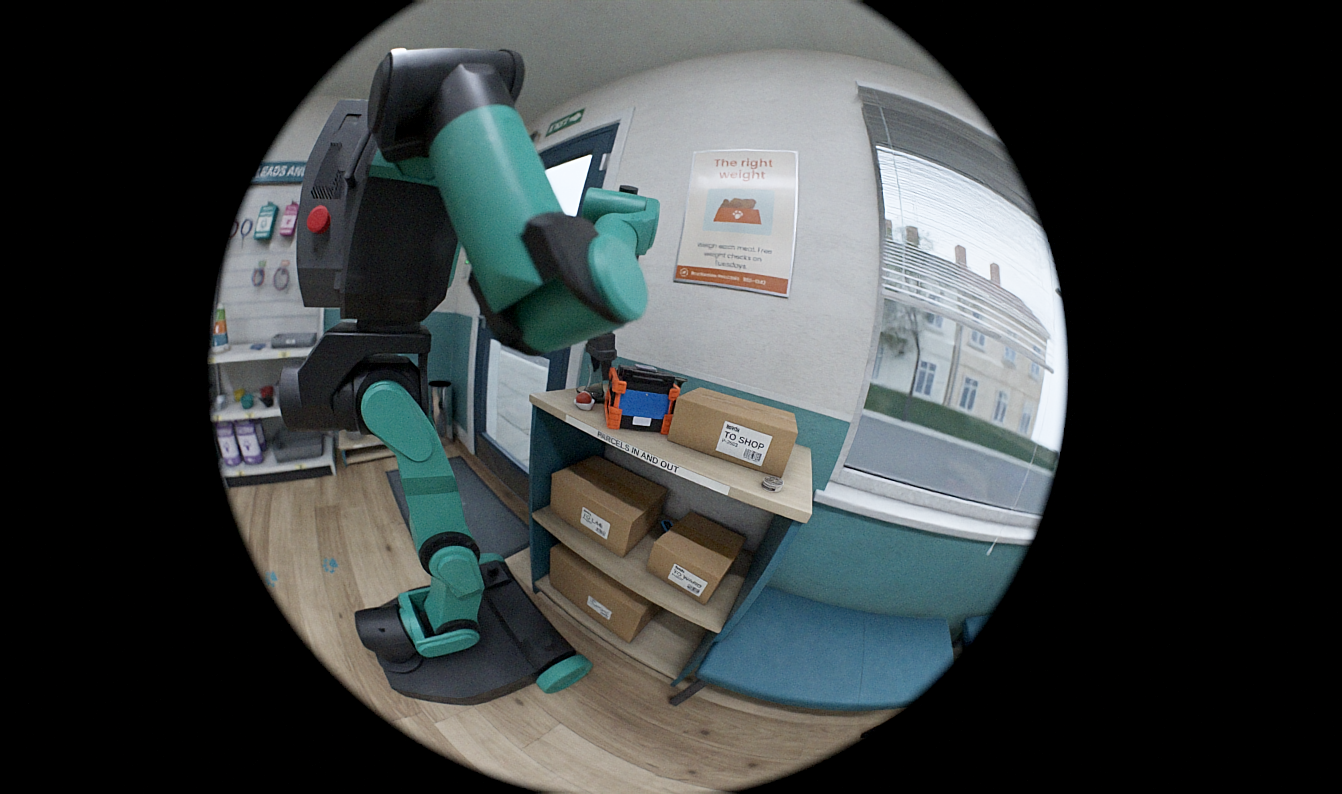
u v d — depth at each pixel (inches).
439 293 12.39
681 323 35.10
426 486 14.11
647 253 37.20
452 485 15.69
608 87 39.59
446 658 14.03
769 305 28.99
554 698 16.59
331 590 13.37
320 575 13.84
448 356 76.02
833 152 21.59
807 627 17.95
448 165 5.43
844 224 22.92
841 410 24.95
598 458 37.89
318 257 6.04
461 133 5.01
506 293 7.30
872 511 21.42
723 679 13.31
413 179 7.93
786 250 26.96
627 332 39.63
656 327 37.08
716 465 20.24
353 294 8.19
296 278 27.44
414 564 29.81
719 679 13.40
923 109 9.63
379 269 8.80
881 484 24.26
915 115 11.18
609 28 22.48
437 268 11.39
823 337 25.84
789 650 15.38
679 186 33.74
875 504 22.27
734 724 12.93
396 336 11.44
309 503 24.27
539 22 18.93
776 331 28.76
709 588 20.78
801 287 26.77
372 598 18.30
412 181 7.99
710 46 24.63
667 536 25.79
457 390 75.44
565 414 25.64
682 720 14.78
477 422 68.27
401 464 12.26
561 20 19.33
